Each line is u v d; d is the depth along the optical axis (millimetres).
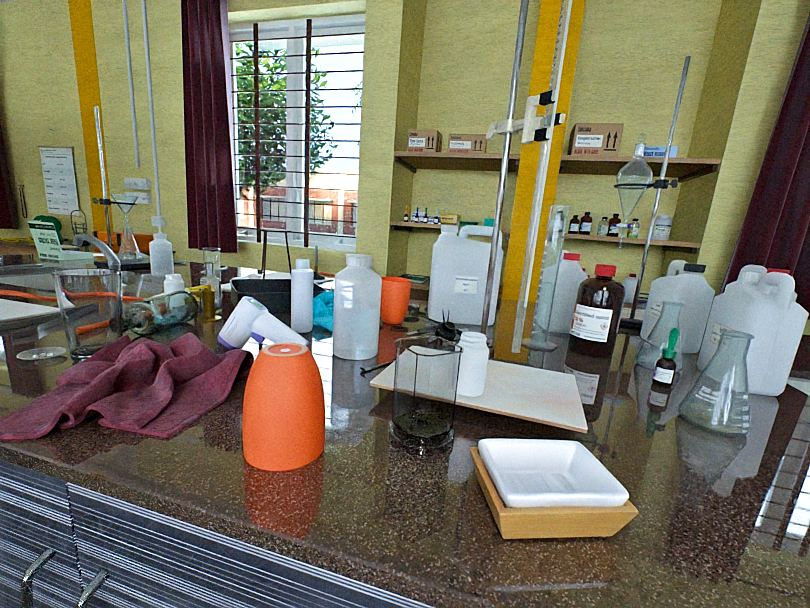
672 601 281
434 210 3210
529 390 576
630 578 298
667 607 276
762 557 329
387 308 995
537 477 374
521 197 2490
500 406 515
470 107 2973
